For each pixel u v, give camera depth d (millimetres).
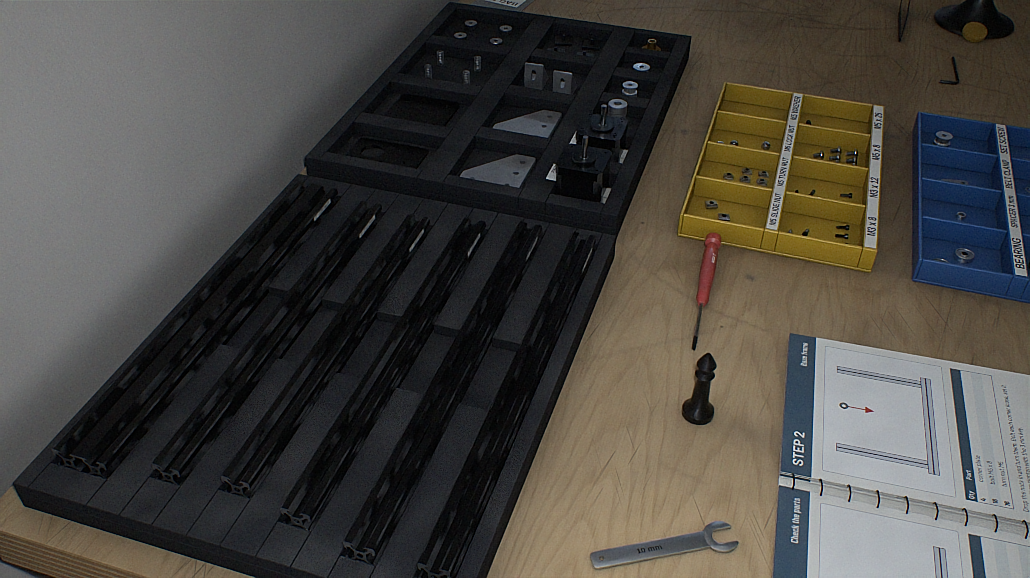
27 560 620
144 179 733
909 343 749
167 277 788
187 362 676
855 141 957
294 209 822
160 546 594
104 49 662
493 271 759
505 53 1068
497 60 1074
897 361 724
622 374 719
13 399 646
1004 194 869
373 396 652
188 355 681
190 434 631
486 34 1138
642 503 626
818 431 668
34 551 608
